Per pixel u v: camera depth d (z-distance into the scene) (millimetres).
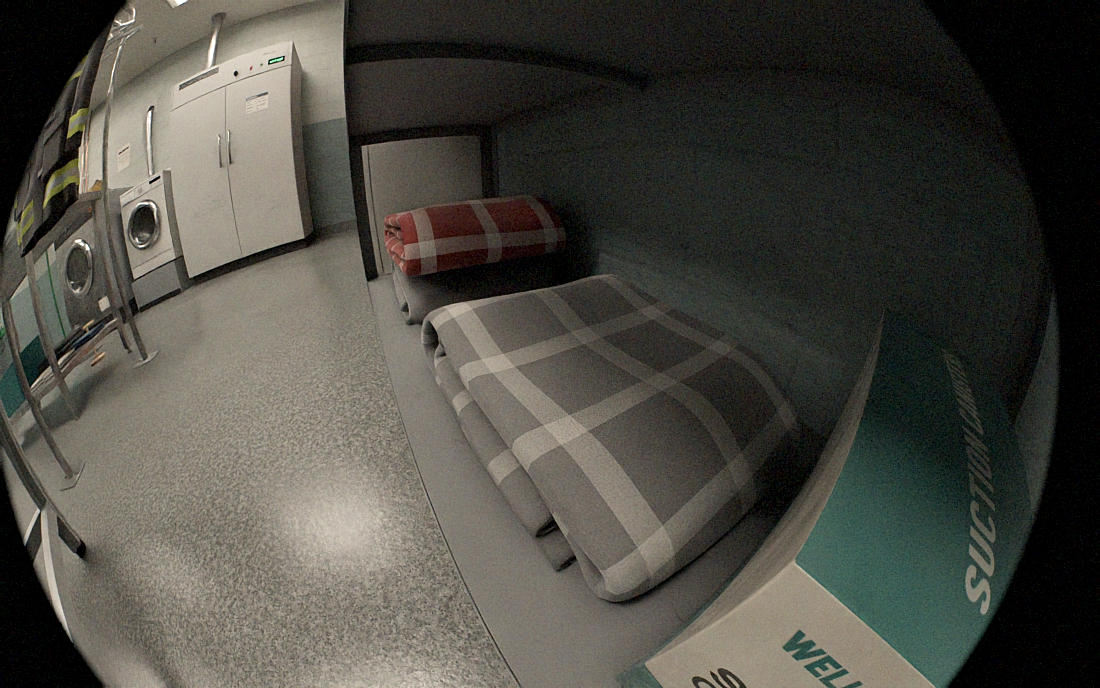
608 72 334
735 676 53
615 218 543
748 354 304
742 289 368
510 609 187
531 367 303
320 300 1062
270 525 316
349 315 913
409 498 382
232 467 390
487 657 219
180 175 1349
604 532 171
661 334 354
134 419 442
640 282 538
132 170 1202
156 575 177
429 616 253
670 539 174
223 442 435
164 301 1653
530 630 173
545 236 550
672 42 216
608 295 409
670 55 252
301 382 608
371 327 829
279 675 154
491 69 348
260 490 362
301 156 2229
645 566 162
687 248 432
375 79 313
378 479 406
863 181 176
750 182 305
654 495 190
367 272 871
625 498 186
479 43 254
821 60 128
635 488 191
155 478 320
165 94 1034
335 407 539
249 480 374
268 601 226
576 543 195
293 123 1808
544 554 222
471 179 971
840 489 51
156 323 1143
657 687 94
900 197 142
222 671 123
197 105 1131
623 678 126
